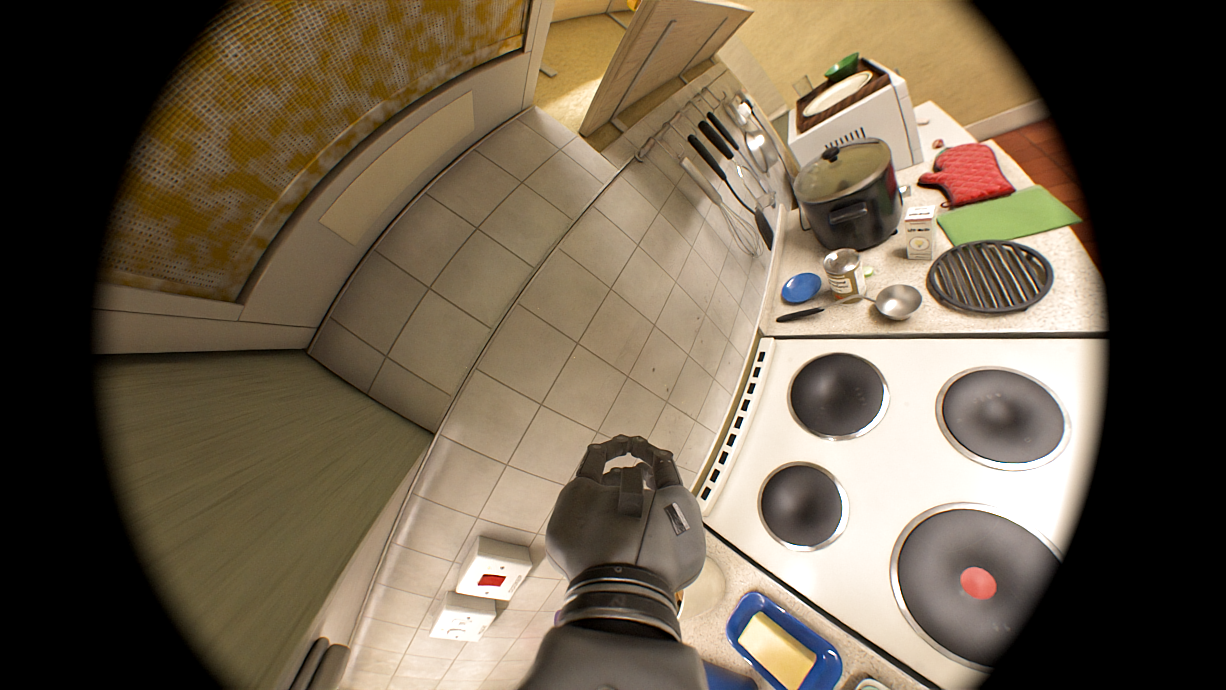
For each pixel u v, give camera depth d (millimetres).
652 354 359
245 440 56
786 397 399
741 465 403
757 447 397
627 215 336
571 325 301
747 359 483
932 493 125
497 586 214
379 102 92
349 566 60
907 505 144
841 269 310
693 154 414
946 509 102
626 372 339
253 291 79
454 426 238
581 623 58
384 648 153
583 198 303
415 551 204
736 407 490
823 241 421
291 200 80
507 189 256
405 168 162
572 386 303
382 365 201
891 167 213
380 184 147
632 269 340
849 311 342
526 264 272
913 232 211
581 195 301
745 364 481
